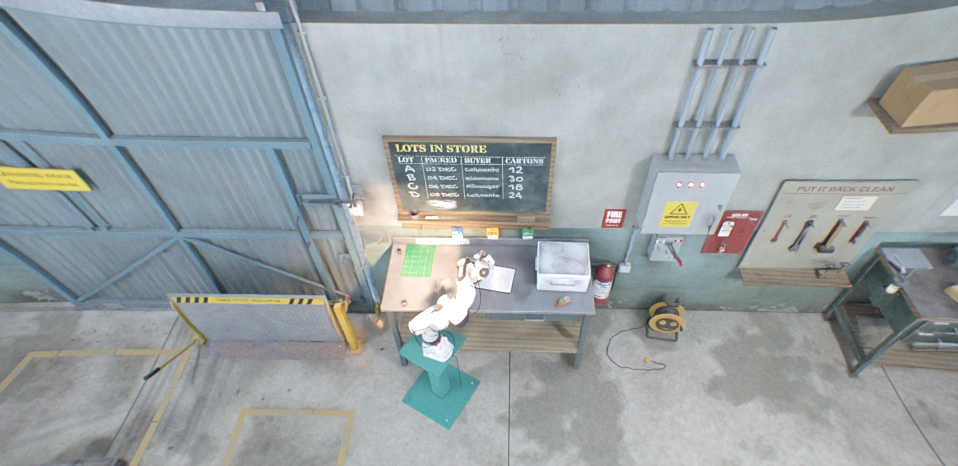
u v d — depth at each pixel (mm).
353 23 2801
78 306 4767
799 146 3321
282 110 3176
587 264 3708
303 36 2843
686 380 4304
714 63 2862
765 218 3761
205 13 2670
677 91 3048
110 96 3160
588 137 3312
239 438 4065
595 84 3028
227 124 3271
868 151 3340
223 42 2851
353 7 2869
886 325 4364
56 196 3728
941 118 2853
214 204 3816
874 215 3706
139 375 4412
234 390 4310
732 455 3930
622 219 3857
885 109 2968
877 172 3467
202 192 3711
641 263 4247
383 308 3730
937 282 3787
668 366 4383
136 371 4435
